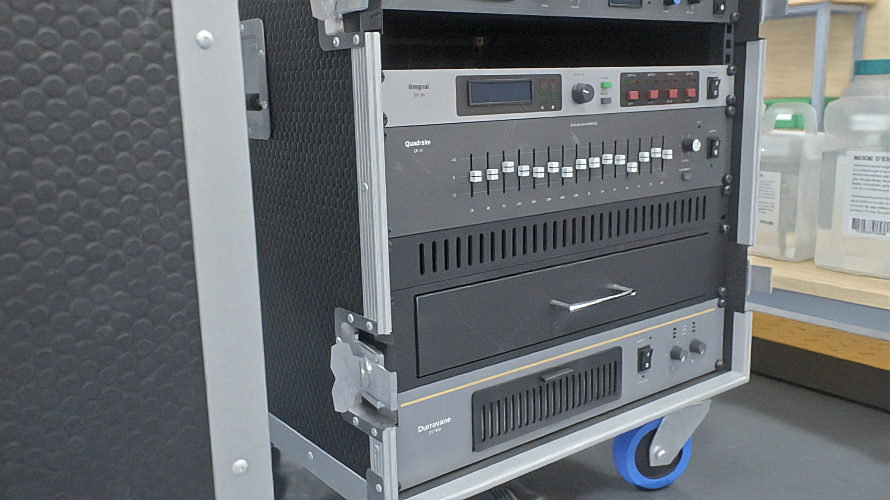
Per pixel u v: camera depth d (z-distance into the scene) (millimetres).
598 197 792
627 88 796
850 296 1013
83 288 363
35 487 363
